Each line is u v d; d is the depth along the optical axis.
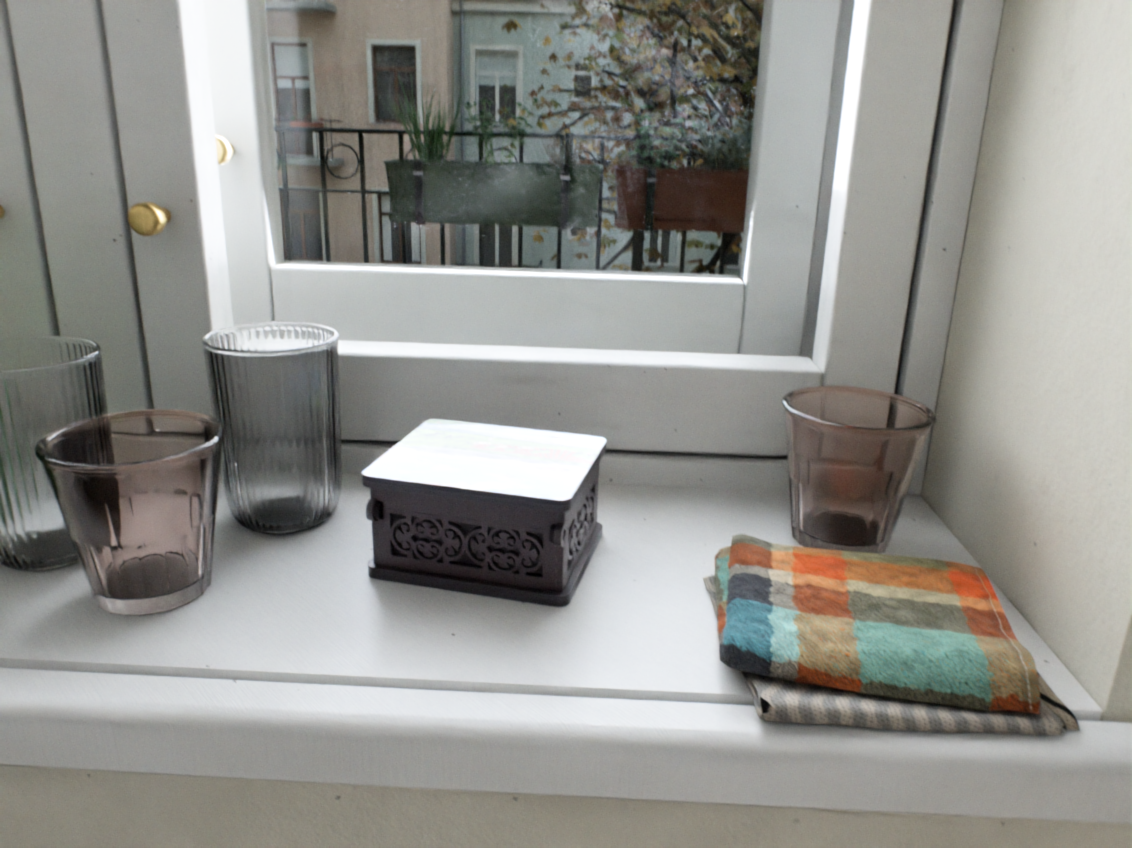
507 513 0.477
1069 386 0.449
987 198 0.552
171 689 0.405
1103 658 0.410
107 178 0.600
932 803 0.386
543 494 0.466
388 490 0.491
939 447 0.614
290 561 0.525
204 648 0.437
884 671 0.403
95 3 0.567
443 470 0.495
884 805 0.387
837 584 0.473
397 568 0.505
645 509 0.609
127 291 0.625
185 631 0.451
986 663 0.400
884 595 0.463
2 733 0.396
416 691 0.409
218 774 0.398
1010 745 0.383
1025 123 0.506
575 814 0.440
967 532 0.563
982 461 0.546
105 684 0.407
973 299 0.568
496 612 0.476
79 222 0.611
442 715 0.393
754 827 0.437
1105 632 0.409
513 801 0.439
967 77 0.552
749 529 0.582
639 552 0.547
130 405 0.653
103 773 0.445
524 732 0.389
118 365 0.644
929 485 0.630
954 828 0.432
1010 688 0.392
